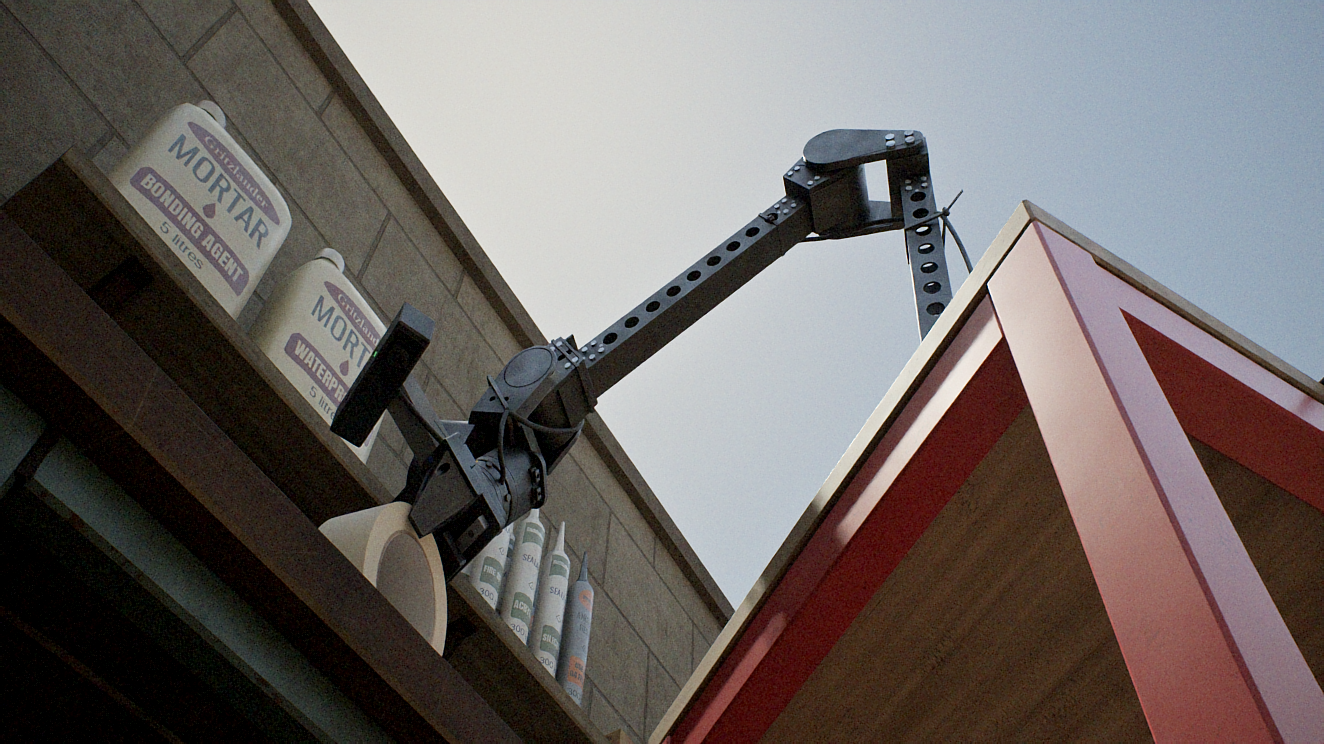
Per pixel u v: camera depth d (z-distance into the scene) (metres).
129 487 0.476
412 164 1.958
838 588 0.478
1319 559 0.504
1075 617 0.532
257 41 1.691
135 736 0.583
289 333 1.203
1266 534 0.496
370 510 0.656
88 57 1.339
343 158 1.800
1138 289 0.421
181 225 1.096
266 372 1.105
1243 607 0.267
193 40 1.543
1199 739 0.251
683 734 0.577
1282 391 0.429
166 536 0.484
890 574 0.474
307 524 0.534
